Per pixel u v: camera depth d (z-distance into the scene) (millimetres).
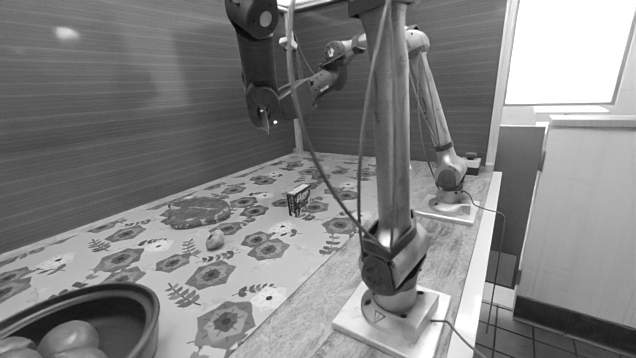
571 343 1322
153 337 372
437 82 1186
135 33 908
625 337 1239
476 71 1100
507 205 1347
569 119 1117
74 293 443
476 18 1051
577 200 1196
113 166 904
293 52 782
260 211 874
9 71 694
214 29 1138
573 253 1261
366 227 743
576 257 1259
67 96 790
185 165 1108
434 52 1159
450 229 708
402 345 389
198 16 1075
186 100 1078
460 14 1073
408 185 375
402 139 352
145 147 977
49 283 587
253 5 429
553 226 1271
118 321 452
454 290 503
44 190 775
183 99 1068
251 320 460
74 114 807
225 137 1248
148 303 426
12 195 725
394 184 319
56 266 647
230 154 1283
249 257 635
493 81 1081
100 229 819
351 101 1425
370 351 398
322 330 437
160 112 1004
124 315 455
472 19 1058
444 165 728
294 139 1654
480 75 1097
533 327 1422
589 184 1159
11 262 675
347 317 442
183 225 782
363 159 1420
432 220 759
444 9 1096
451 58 1133
